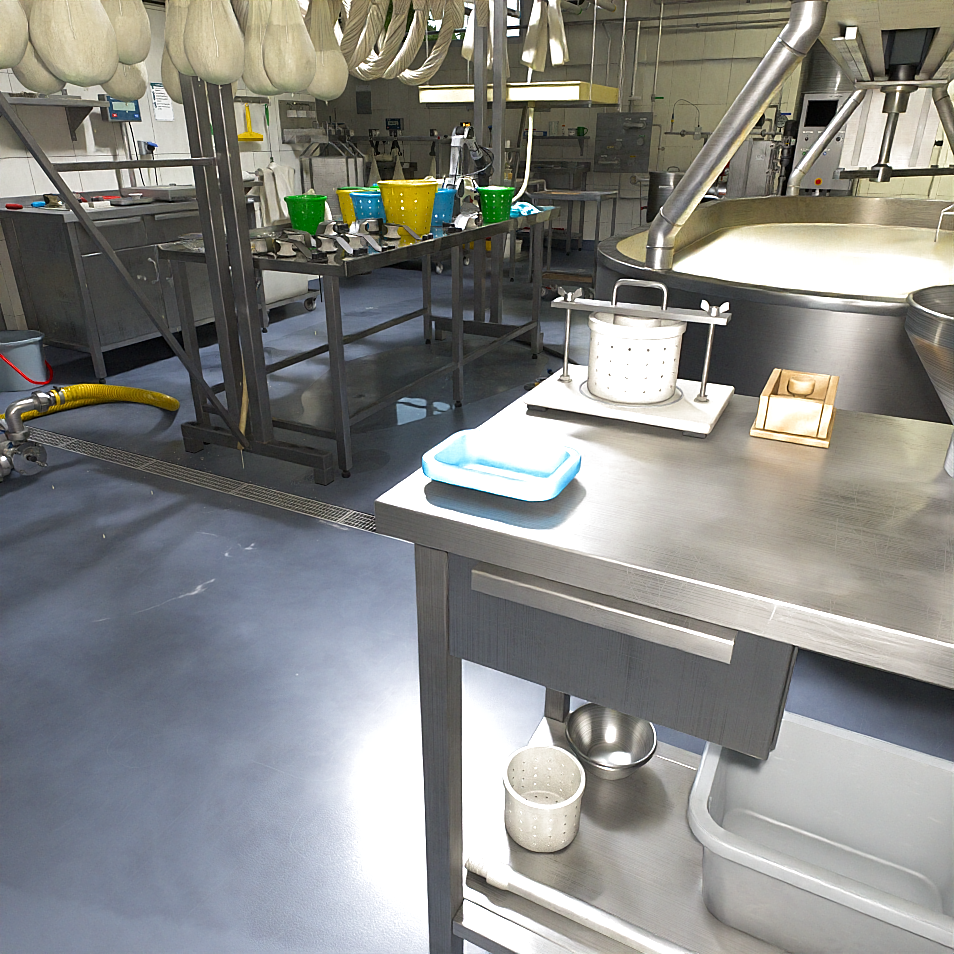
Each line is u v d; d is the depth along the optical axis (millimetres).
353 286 6598
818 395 1018
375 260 2660
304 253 2714
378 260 2677
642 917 1073
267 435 2920
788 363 1888
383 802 1501
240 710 1740
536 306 4328
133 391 3116
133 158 4532
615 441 938
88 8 1567
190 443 3123
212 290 2737
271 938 1247
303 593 2184
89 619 2065
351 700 1771
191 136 2516
